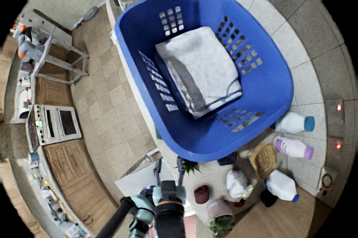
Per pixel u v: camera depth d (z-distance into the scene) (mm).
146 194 563
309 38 101
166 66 467
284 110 200
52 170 690
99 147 1485
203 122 437
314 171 180
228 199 438
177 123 314
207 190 410
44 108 802
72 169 1006
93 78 1506
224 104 444
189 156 222
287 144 314
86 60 1536
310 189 175
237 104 422
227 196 439
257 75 326
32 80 642
